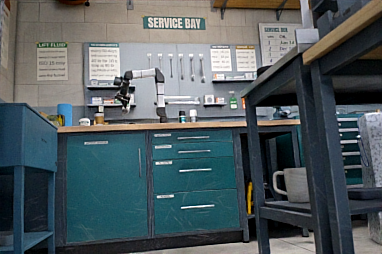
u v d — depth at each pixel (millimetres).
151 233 2504
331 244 1012
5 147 1591
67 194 2446
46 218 2395
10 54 3048
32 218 2380
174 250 2480
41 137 1920
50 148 2130
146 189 2544
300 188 1405
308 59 1025
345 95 1684
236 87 3472
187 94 3370
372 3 751
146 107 3277
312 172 1043
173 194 2570
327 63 962
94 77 3242
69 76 3231
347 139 3031
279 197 3372
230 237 2637
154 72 2777
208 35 3548
